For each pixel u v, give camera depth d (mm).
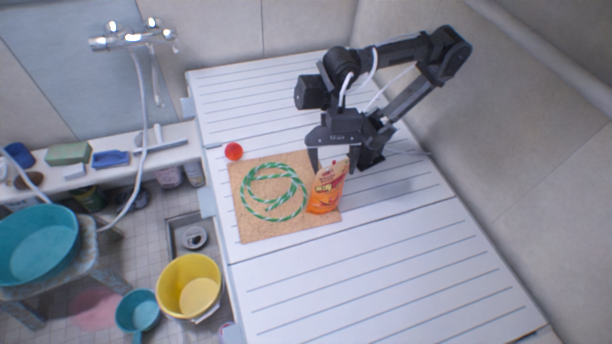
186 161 1315
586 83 520
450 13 835
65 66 1084
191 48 1181
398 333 719
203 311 1079
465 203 948
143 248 1382
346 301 754
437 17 881
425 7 915
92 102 1218
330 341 703
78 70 1109
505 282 802
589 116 586
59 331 1180
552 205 693
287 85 1206
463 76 842
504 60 720
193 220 1537
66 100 1178
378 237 856
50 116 1207
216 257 1375
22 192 1174
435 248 846
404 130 1099
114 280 1180
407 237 861
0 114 1139
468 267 820
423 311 750
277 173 959
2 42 971
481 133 830
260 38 1241
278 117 1103
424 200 934
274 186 931
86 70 1118
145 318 1216
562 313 731
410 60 707
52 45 1022
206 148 995
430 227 882
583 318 687
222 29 1163
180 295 1271
